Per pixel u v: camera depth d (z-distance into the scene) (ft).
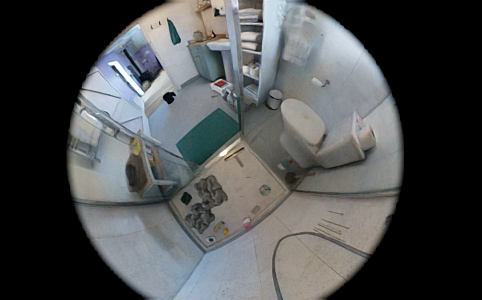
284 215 1.925
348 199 0.648
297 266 0.468
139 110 3.906
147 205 1.966
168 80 6.086
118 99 1.774
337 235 0.419
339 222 0.543
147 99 5.702
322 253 0.387
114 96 1.413
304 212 1.422
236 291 0.408
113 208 0.740
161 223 1.972
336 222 0.591
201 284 0.654
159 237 1.492
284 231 1.386
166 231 1.889
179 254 1.506
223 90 4.028
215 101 4.311
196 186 3.060
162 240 1.491
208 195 2.973
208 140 3.714
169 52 2.369
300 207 1.682
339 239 0.345
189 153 3.639
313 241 0.672
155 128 4.322
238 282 0.614
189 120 4.129
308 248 0.632
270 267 0.716
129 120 2.551
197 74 4.944
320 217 0.951
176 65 3.422
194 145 3.713
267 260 0.906
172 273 0.743
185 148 3.718
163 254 1.112
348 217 0.454
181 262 1.281
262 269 0.749
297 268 0.436
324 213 0.939
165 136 4.046
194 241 2.467
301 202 1.812
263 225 2.214
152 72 8.523
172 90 5.257
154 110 4.857
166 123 4.289
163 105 4.839
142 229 1.206
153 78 7.618
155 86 6.306
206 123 3.950
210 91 4.601
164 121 4.359
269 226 1.959
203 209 2.851
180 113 4.351
